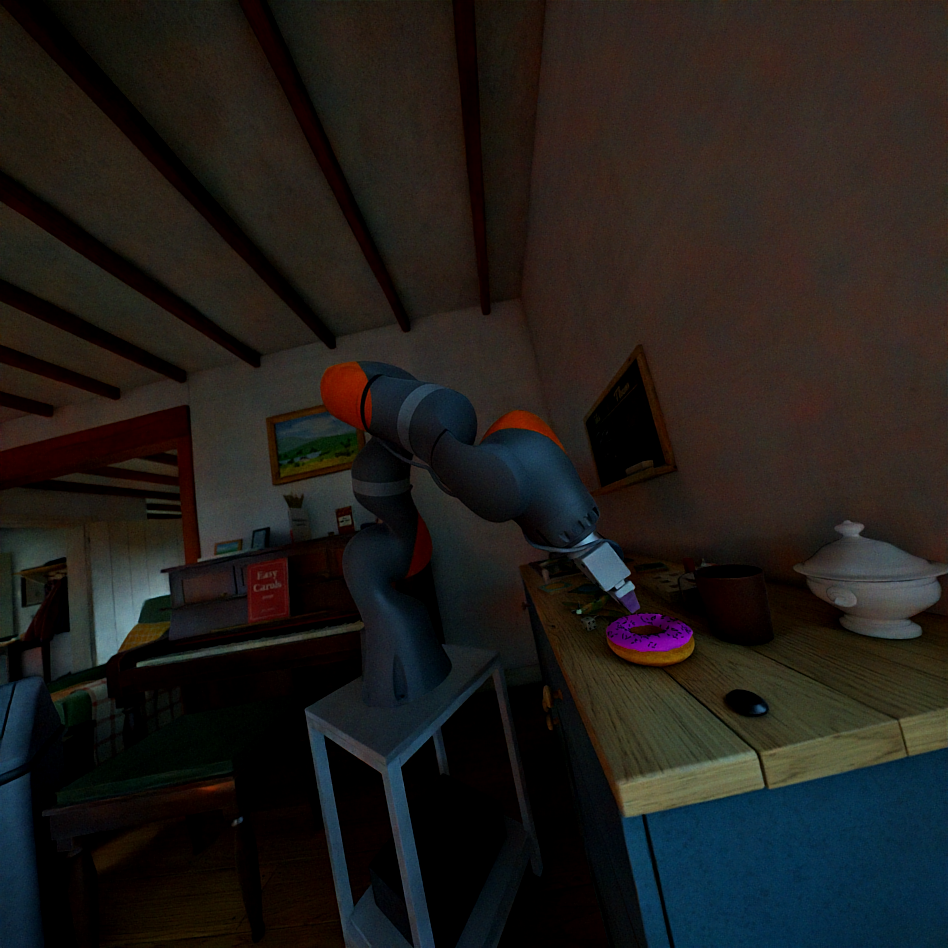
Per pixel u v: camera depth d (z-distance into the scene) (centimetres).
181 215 105.7
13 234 98.4
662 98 46.9
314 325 165.1
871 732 17.5
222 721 88.5
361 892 72.5
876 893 17.3
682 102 43.5
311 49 75.7
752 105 34.2
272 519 177.4
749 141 35.5
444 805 72.0
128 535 295.3
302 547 138.4
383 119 92.7
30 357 147.3
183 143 87.5
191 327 155.2
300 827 94.7
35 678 76.1
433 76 85.5
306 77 80.3
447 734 131.4
